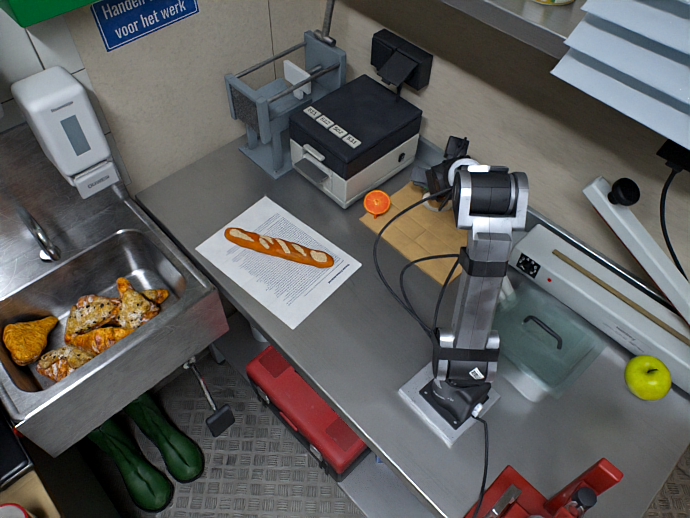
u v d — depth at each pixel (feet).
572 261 3.521
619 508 2.829
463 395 2.871
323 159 3.839
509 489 2.584
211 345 5.941
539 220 3.824
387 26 3.999
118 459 5.248
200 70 3.979
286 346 3.377
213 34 3.874
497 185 2.373
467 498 2.847
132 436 5.870
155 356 3.591
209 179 4.268
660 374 2.872
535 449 3.010
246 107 3.896
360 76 4.227
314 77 3.931
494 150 3.879
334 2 3.878
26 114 3.030
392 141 3.939
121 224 3.958
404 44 3.871
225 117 4.429
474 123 3.881
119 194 4.050
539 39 2.211
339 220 4.026
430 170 3.319
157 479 5.449
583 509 2.216
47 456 3.912
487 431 3.002
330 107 3.984
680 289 2.974
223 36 3.944
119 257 4.051
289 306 3.555
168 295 4.097
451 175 2.953
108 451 5.183
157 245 3.844
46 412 3.148
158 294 3.993
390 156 4.055
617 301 3.351
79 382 3.203
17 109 3.206
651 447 3.027
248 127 4.265
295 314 3.518
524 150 3.676
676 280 2.985
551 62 3.171
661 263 2.988
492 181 2.380
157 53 3.650
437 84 3.942
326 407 4.826
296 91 4.187
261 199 4.141
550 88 3.269
